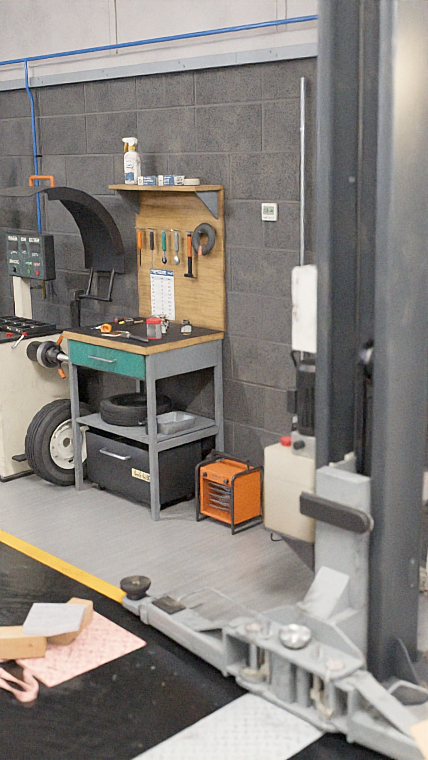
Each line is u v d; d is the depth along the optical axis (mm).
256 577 4101
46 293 6003
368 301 3237
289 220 4437
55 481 5189
